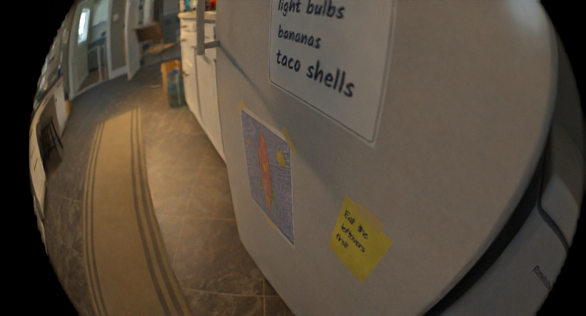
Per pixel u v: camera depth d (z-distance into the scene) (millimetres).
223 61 585
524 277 219
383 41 217
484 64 143
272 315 821
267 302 868
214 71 1137
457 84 171
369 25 222
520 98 124
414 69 202
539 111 110
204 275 931
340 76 281
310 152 382
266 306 853
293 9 307
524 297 205
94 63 4216
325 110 322
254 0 383
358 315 412
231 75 562
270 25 364
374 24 217
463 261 203
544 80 96
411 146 232
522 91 120
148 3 3967
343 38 257
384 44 217
